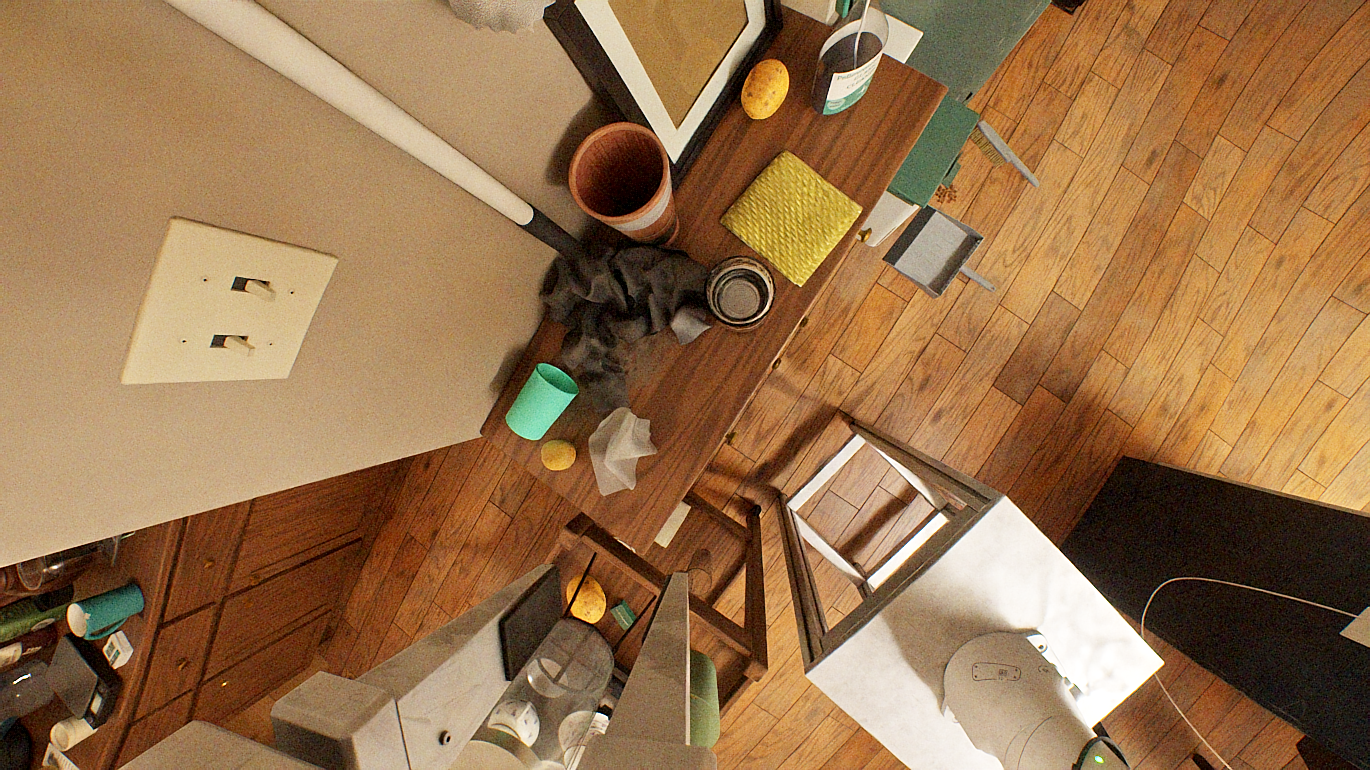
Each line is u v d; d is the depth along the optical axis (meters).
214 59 0.168
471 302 0.484
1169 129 1.131
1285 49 1.054
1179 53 1.111
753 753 1.428
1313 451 1.074
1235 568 0.737
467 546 1.599
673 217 0.541
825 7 0.917
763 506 1.401
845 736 1.370
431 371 0.490
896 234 1.307
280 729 0.057
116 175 0.159
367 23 0.222
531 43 0.339
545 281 0.605
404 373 0.448
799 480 1.379
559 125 0.436
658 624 0.095
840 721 1.372
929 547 0.572
